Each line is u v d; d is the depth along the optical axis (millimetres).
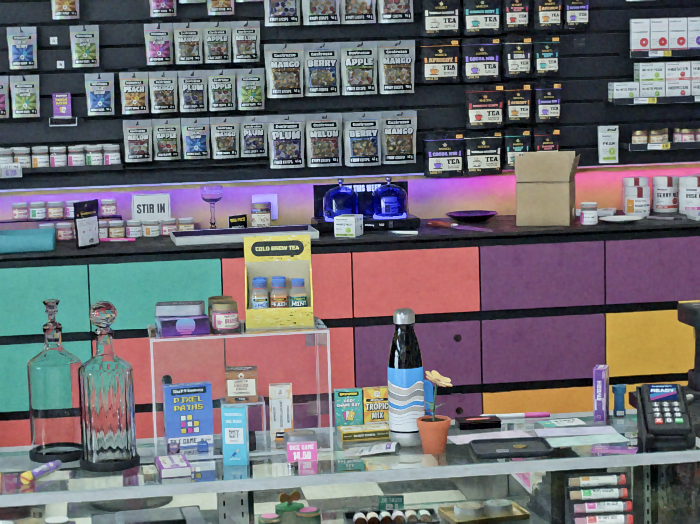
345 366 5348
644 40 5757
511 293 5395
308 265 3425
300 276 3427
